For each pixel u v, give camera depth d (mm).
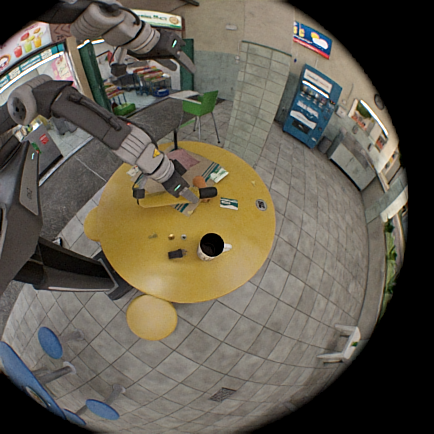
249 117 1040
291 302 869
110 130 198
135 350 795
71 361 613
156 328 596
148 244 540
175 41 126
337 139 1490
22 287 987
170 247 530
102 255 1017
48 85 108
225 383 532
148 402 418
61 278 416
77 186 1745
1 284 105
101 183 1725
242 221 563
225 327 875
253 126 1085
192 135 2138
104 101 1852
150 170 280
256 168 1718
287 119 1988
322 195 1441
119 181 713
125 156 228
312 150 2042
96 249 1288
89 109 164
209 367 673
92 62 1143
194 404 392
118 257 517
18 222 132
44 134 1602
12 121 121
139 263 504
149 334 576
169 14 1014
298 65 1055
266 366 549
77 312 950
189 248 524
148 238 552
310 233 1190
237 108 1046
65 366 521
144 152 250
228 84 2726
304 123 1738
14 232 122
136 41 109
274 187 1547
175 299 433
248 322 865
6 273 115
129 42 111
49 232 1401
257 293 990
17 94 74
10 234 114
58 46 597
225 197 627
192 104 1387
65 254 571
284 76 514
